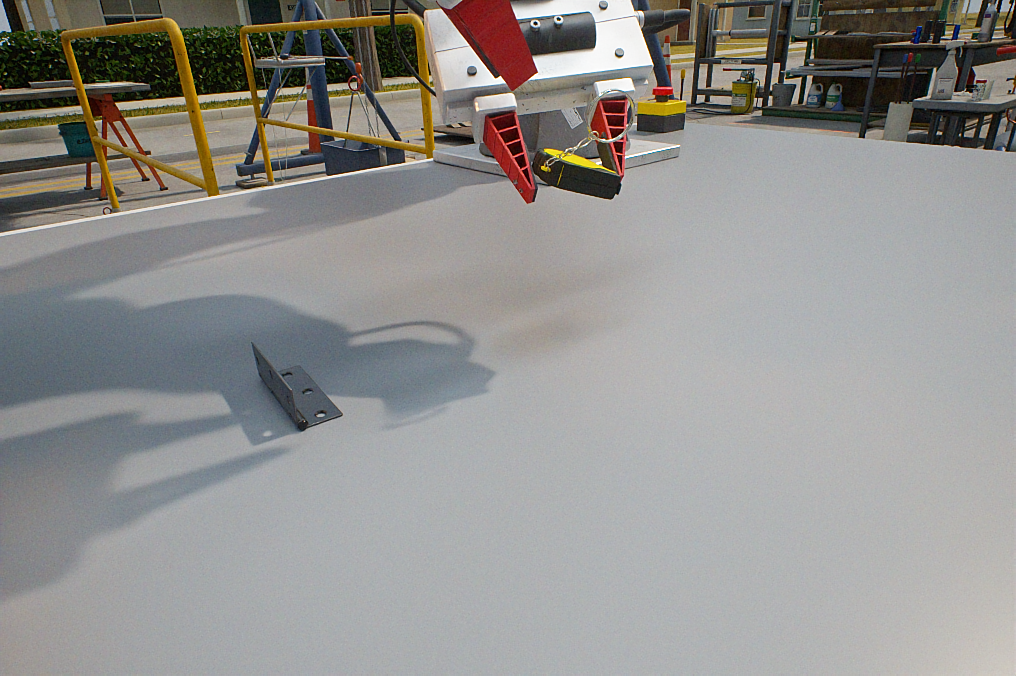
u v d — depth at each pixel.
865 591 0.240
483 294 0.524
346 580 0.254
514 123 0.394
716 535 0.269
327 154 5.198
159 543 0.277
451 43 0.398
